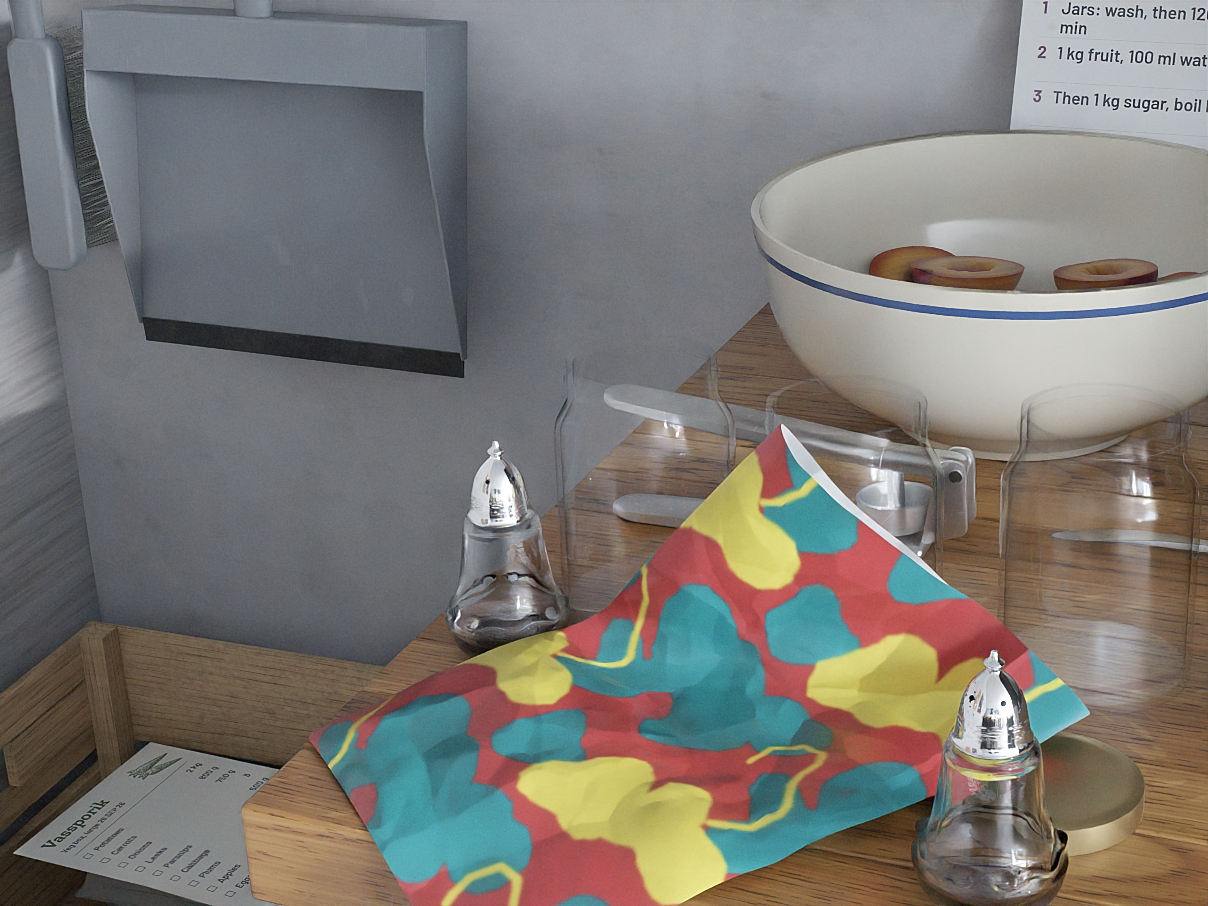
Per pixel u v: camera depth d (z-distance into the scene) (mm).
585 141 1332
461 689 819
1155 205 1122
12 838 1511
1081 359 941
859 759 767
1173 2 1149
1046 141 1145
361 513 1509
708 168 1306
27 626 1566
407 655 883
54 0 1450
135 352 1535
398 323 1366
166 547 1592
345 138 1351
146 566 1607
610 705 807
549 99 1331
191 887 1394
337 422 1488
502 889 736
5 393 1513
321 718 1519
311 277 1384
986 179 1154
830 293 973
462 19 1334
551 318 1389
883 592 799
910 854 739
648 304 1357
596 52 1307
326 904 787
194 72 1326
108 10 1341
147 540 1597
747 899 720
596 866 734
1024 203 1154
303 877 787
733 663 827
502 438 1438
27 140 1404
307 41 1290
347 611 1547
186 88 1389
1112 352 940
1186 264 1110
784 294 1010
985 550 944
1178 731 802
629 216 1339
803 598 809
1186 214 1109
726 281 1330
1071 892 715
